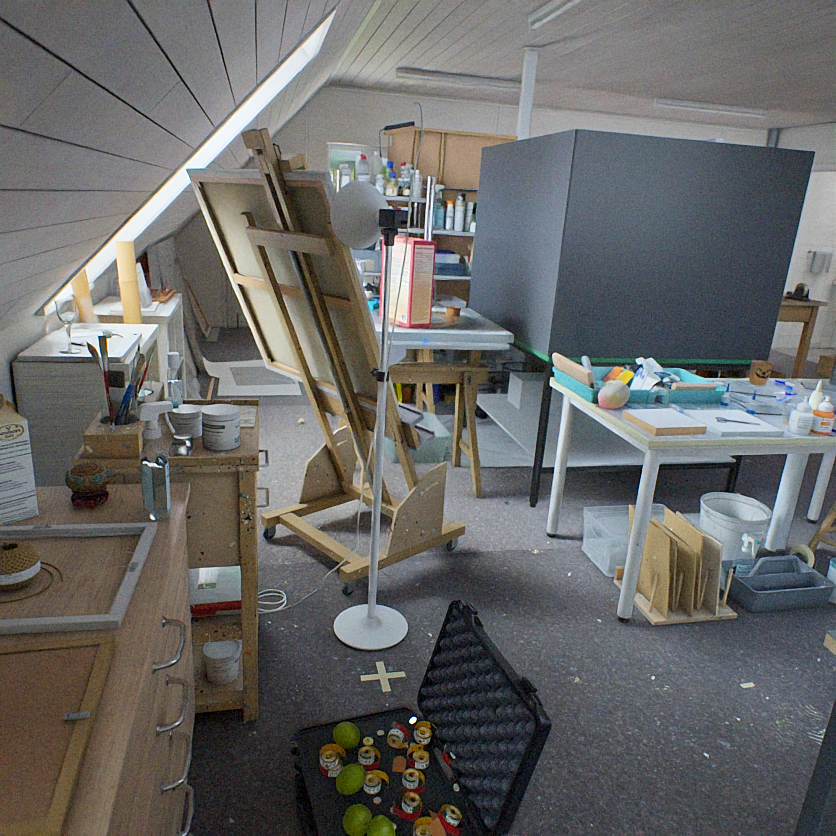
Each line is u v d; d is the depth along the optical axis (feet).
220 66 5.634
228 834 5.121
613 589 8.817
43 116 3.167
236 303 23.890
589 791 5.710
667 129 25.305
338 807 4.941
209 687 6.262
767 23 12.538
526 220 11.006
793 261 25.764
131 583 3.781
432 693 5.777
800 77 16.869
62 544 4.241
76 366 8.041
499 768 4.778
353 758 5.382
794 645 7.885
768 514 9.514
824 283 26.680
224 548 5.661
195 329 19.738
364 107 22.791
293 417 14.792
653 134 25.248
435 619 7.935
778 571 9.303
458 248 16.809
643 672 7.247
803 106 20.867
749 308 10.729
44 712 2.843
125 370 8.177
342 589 8.228
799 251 25.983
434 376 11.156
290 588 8.370
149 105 4.706
